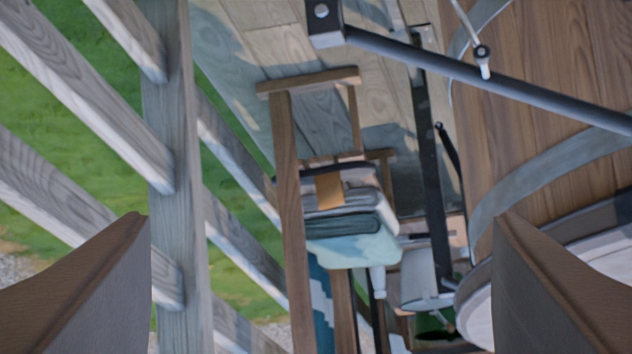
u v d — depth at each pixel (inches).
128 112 90.22
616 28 67.45
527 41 72.83
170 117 101.55
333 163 127.66
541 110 71.37
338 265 144.18
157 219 99.28
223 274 198.35
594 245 65.31
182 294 96.64
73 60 80.36
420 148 117.55
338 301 147.02
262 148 146.88
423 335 185.68
